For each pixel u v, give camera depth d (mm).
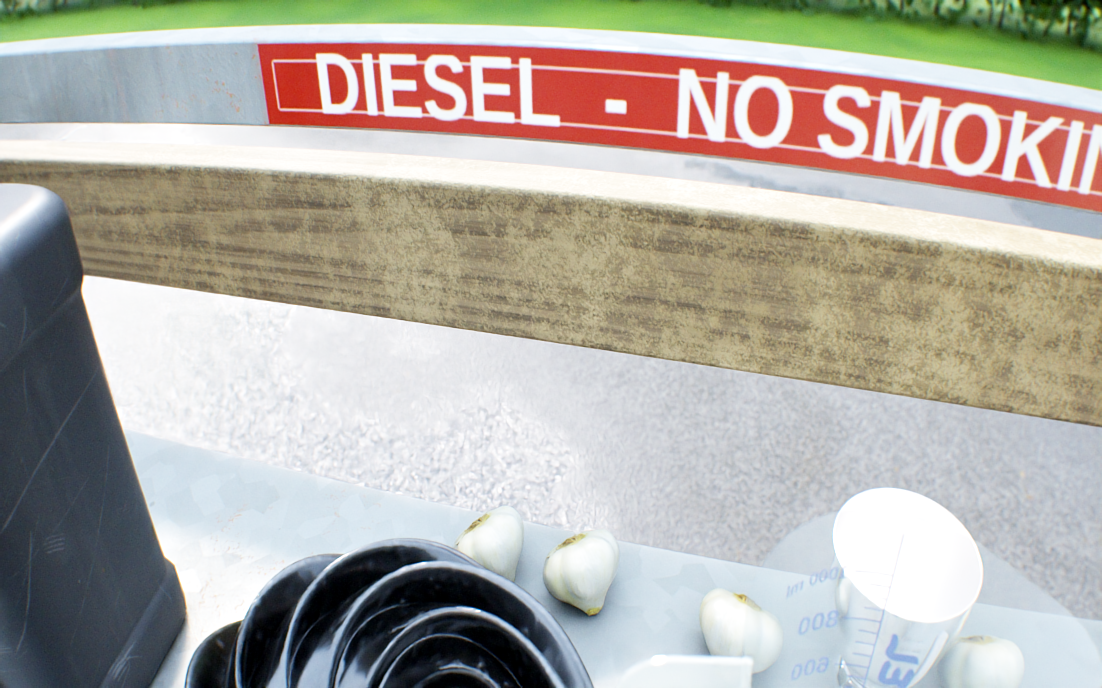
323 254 540
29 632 329
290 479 552
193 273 584
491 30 361
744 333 477
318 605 355
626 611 457
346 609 349
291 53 377
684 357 496
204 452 576
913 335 444
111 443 383
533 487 1704
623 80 339
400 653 351
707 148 342
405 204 504
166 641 431
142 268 598
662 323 490
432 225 505
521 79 352
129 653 399
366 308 551
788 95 321
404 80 367
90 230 597
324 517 523
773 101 324
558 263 492
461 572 359
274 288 567
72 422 353
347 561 363
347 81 376
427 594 365
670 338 493
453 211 496
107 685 381
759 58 319
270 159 536
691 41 337
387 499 535
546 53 343
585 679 350
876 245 427
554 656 353
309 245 540
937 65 315
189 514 526
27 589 326
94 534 372
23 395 319
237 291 579
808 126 324
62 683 351
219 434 1870
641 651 436
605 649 438
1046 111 290
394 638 344
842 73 310
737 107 330
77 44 418
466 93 362
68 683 354
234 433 1871
